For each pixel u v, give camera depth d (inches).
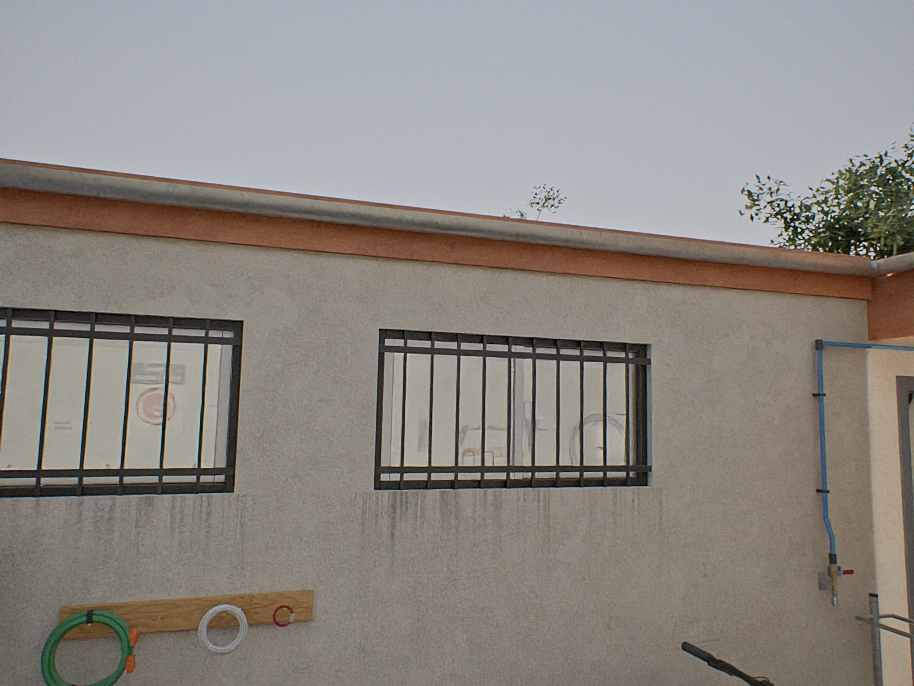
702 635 107.49
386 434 96.45
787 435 115.94
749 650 109.85
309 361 92.68
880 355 123.72
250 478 89.05
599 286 107.46
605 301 107.55
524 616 98.83
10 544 80.43
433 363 98.42
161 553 85.12
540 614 99.61
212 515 87.27
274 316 91.79
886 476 121.62
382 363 97.02
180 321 89.33
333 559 91.35
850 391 120.91
